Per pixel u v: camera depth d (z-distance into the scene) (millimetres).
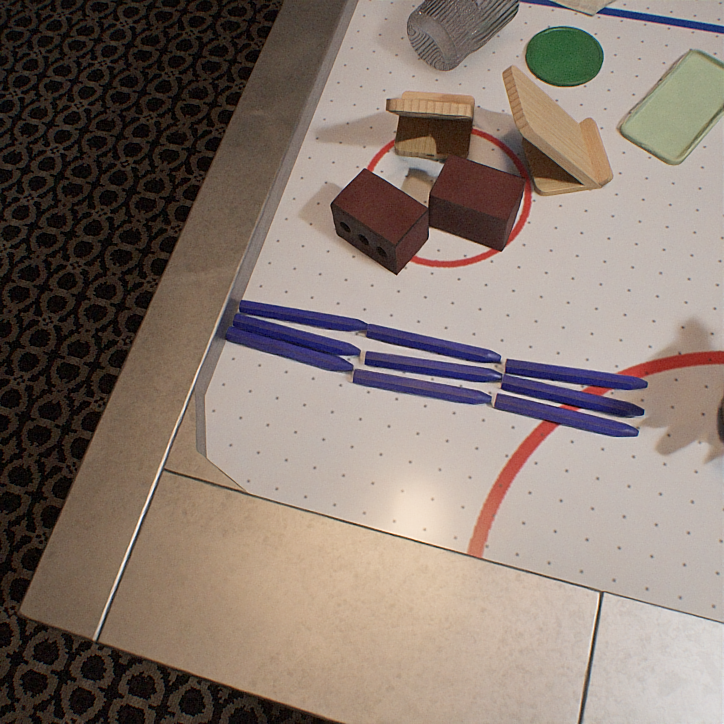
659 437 561
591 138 660
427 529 548
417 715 472
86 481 553
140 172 1654
